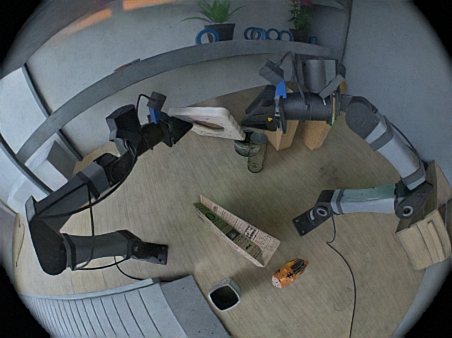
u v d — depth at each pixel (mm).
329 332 194
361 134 200
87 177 198
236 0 552
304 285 343
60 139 565
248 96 1047
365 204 262
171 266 409
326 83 202
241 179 615
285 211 518
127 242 313
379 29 322
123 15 367
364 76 653
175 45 653
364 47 519
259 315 297
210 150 721
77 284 278
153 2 393
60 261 110
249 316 298
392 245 328
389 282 227
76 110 300
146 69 365
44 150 475
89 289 286
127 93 706
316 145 660
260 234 369
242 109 934
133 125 283
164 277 382
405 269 218
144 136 327
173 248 449
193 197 573
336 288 306
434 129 260
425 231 178
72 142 643
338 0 334
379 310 162
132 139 286
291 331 239
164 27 540
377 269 293
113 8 303
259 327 268
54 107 429
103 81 307
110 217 510
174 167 667
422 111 322
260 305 320
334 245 410
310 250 417
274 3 623
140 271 386
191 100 983
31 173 249
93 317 186
